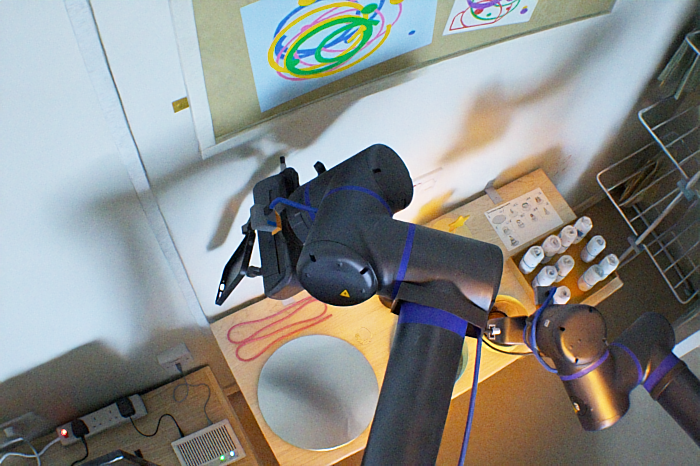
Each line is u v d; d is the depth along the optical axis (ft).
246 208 3.450
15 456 4.623
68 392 4.358
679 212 7.450
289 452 4.034
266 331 4.482
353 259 2.183
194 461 4.758
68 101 2.051
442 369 2.110
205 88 2.333
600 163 6.697
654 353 2.886
